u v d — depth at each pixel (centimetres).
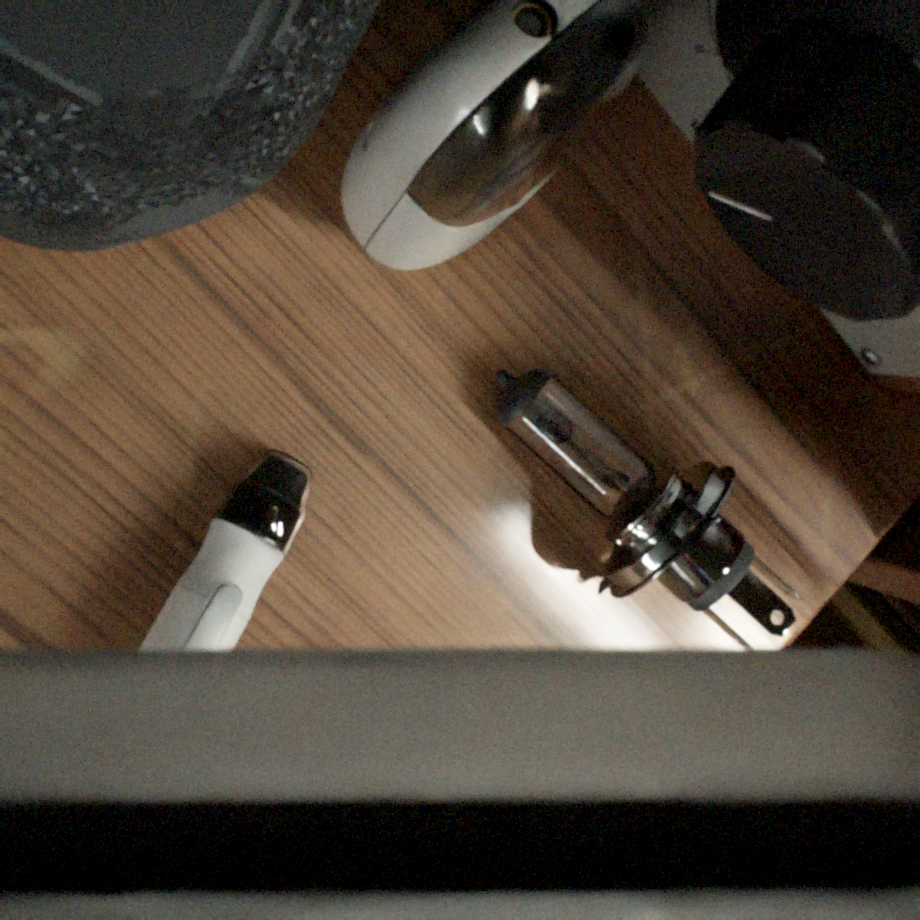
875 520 36.6
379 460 31.3
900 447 36.6
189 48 16.2
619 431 33.4
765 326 34.5
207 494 30.0
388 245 27.0
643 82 31.8
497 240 31.6
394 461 31.4
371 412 31.1
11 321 28.0
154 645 28.1
